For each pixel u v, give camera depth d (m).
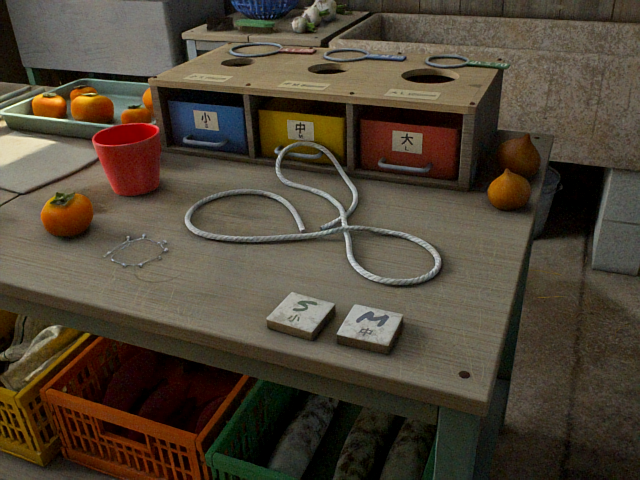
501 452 1.524
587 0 2.266
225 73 1.152
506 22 2.358
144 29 2.472
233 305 0.760
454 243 0.869
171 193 1.045
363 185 1.044
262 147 1.129
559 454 1.511
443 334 0.698
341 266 0.828
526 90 1.970
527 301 2.057
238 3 2.441
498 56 1.953
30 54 2.760
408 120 1.272
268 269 0.828
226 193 1.020
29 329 1.519
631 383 1.711
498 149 1.037
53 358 1.410
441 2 2.467
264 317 0.737
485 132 1.080
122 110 1.435
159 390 1.279
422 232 0.899
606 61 1.842
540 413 1.629
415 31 2.503
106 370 1.411
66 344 1.493
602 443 1.535
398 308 0.743
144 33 2.481
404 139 1.015
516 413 1.632
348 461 1.176
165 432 1.095
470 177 0.999
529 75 1.945
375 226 0.920
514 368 1.782
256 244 0.887
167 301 0.773
